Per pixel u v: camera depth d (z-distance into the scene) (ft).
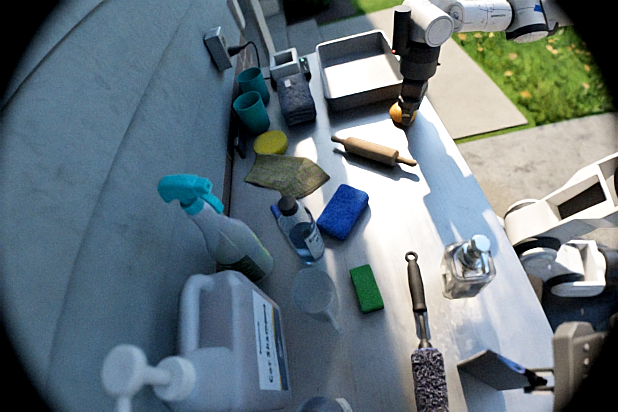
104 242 1.133
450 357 1.458
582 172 2.148
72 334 0.886
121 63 1.423
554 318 3.191
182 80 2.120
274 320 1.604
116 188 1.269
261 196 2.425
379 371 1.511
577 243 3.118
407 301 1.680
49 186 0.911
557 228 2.266
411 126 2.458
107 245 1.144
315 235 1.729
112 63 1.354
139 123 1.531
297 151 2.626
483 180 5.142
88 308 0.980
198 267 1.801
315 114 2.785
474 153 5.523
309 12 11.105
